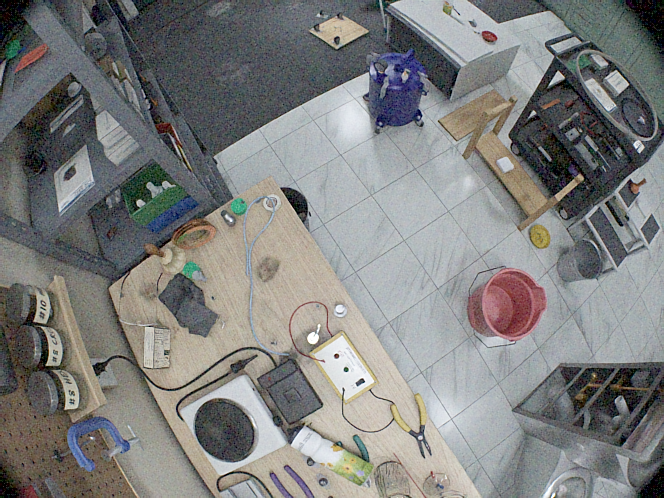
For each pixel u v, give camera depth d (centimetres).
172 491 64.1
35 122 75.1
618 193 138.4
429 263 179.3
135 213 83.7
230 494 73.3
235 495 74.0
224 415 74.4
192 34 241.0
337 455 71.1
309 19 232.4
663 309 156.8
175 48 238.2
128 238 99.3
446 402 161.0
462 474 73.2
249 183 198.1
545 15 227.1
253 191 96.1
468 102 202.6
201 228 85.1
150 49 242.6
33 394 39.1
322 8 235.6
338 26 225.0
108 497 42.6
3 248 52.6
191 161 104.0
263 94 214.4
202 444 72.7
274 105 211.1
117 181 67.5
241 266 91.0
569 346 160.9
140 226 99.9
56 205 66.1
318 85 212.8
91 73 41.5
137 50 108.1
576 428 95.9
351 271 181.3
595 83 112.4
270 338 85.9
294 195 172.3
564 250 174.5
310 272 89.3
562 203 167.0
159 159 70.6
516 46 173.4
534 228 177.6
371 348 83.6
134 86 72.7
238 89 217.6
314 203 191.9
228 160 203.3
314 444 72.5
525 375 160.1
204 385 83.2
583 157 137.5
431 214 185.6
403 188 190.4
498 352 164.8
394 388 80.7
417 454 75.9
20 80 36.8
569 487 114.7
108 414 62.6
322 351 80.2
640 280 164.2
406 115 184.8
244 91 216.6
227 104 214.9
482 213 183.7
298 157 199.9
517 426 153.4
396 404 79.7
